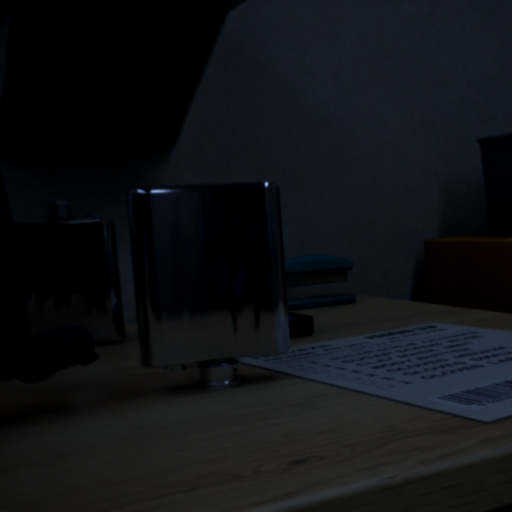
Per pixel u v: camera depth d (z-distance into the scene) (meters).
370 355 0.592
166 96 0.889
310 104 0.986
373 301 0.932
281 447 0.380
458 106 1.095
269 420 0.430
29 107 0.828
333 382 0.508
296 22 0.971
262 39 0.951
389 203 1.048
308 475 0.338
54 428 0.439
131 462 0.370
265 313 0.520
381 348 0.618
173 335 0.502
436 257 1.031
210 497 0.318
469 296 0.981
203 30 0.777
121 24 0.785
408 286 1.069
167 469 0.357
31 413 0.477
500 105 1.131
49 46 0.835
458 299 1.000
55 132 0.842
